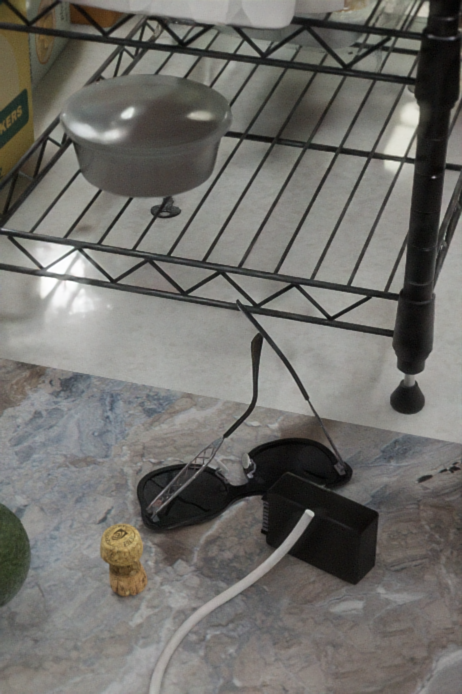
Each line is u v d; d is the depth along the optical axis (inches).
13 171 45.37
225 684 33.78
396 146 54.28
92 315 45.43
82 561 36.87
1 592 33.85
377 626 35.27
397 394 41.72
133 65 54.08
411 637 35.01
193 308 45.80
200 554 37.13
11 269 43.27
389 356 43.96
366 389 42.68
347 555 35.90
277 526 36.84
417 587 36.32
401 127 55.46
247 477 39.25
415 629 35.21
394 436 40.93
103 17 61.83
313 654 34.54
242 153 53.69
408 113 56.37
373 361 43.76
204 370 43.29
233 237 49.12
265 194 51.39
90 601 35.79
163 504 37.52
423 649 34.71
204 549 37.27
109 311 45.61
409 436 40.94
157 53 60.24
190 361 43.62
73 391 42.33
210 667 34.18
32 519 38.06
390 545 37.48
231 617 35.43
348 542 35.67
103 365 43.41
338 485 39.09
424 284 39.59
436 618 35.51
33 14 56.14
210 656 34.44
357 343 44.46
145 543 37.41
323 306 45.99
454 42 35.87
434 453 40.38
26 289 46.50
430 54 36.04
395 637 35.00
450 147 54.27
